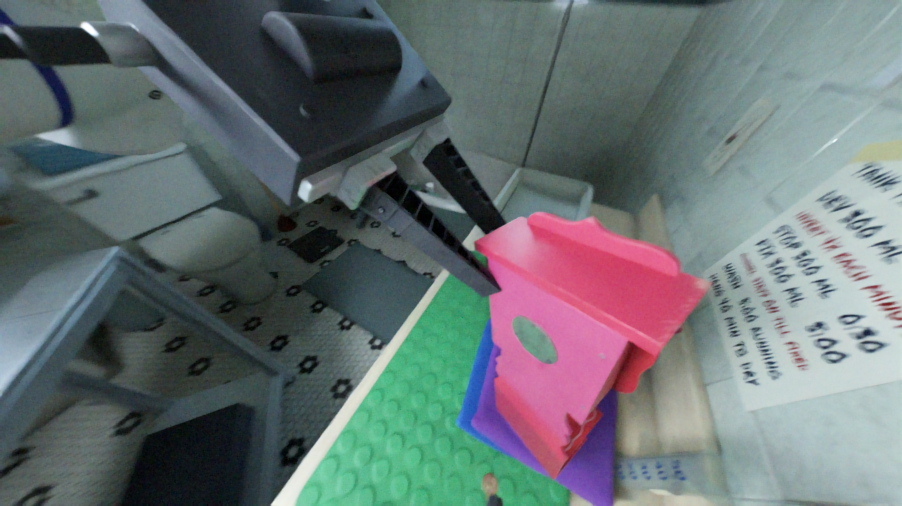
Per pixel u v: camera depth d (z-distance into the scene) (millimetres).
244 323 1298
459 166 165
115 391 750
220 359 1162
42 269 444
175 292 603
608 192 1185
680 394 294
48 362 358
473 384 318
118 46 73
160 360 1147
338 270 1580
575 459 253
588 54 1147
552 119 1385
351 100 106
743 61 493
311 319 1333
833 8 329
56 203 925
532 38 1206
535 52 1235
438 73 1522
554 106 1341
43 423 954
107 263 468
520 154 1597
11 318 376
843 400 177
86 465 880
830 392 185
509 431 276
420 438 288
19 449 903
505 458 278
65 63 68
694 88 678
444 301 427
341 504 247
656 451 292
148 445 741
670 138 699
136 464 710
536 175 711
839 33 305
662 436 294
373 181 105
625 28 1043
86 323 414
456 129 1700
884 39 251
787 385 212
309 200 99
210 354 1177
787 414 204
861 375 174
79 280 431
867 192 213
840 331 193
